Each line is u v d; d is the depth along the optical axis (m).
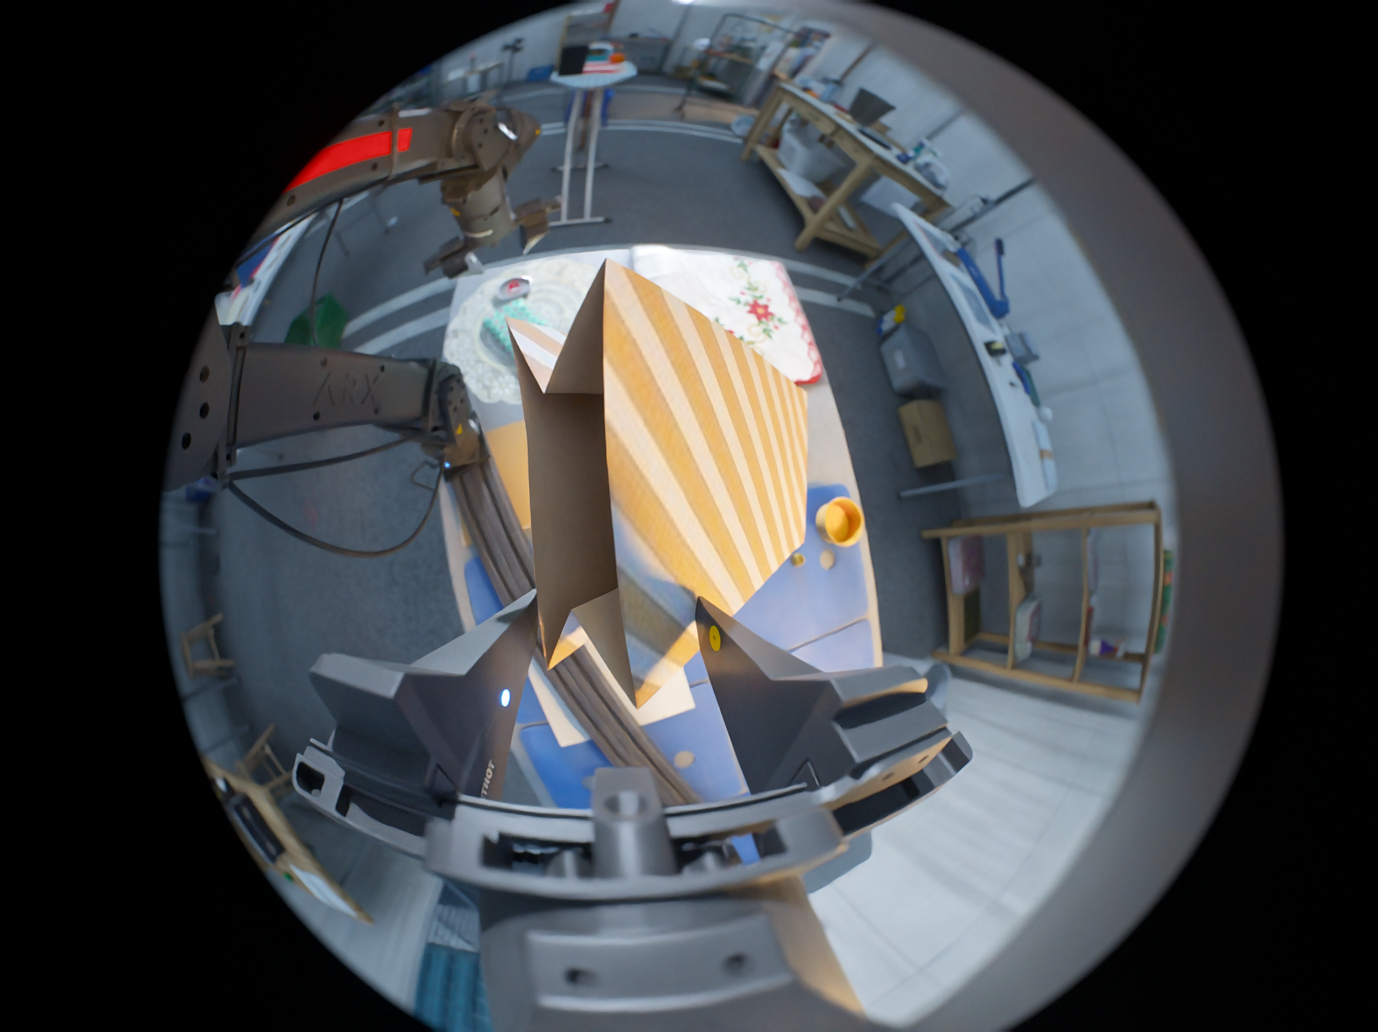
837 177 1.447
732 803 0.053
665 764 0.375
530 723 0.348
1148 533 0.591
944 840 0.598
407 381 0.146
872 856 0.663
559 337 0.101
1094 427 0.799
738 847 0.435
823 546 0.496
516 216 0.178
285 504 0.516
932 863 0.533
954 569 1.465
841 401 1.455
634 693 0.103
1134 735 0.371
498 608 0.342
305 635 0.560
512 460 0.352
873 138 0.589
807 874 0.668
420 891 0.343
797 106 0.663
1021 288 0.858
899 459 1.578
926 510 1.643
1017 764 0.724
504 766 0.067
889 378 1.600
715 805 0.052
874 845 0.707
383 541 0.783
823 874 0.651
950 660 1.504
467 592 0.330
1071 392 0.864
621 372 0.075
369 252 0.521
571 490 0.115
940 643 1.682
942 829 0.647
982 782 0.749
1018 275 0.827
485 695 0.063
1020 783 0.632
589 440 0.122
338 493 0.681
